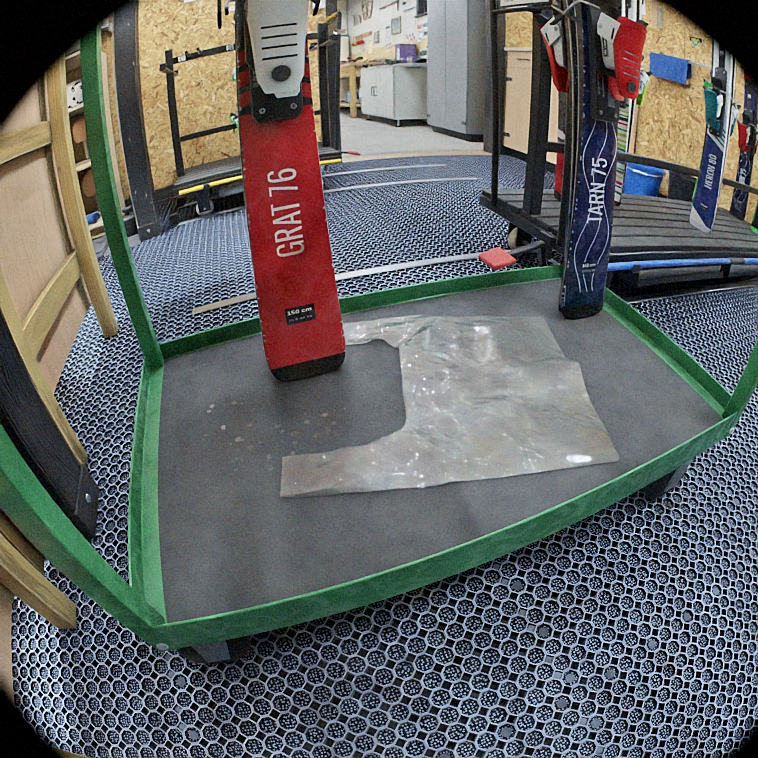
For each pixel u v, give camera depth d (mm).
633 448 490
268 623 354
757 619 462
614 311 733
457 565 400
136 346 1034
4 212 511
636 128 2079
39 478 492
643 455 481
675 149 1871
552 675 467
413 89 3849
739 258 1125
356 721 438
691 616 500
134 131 1341
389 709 447
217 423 529
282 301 525
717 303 1230
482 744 409
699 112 1558
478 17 2476
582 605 540
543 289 781
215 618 320
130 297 532
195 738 392
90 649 456
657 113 1855
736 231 1313
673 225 1179
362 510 438
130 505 400
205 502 441
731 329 1110
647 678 443
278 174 430
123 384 915
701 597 515
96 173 398
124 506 666
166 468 474
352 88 4891
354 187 2015
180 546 398
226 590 367
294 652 512
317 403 555
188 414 542
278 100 365
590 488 450
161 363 619
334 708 450
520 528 398
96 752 330
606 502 452
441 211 1712
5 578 359
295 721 433
